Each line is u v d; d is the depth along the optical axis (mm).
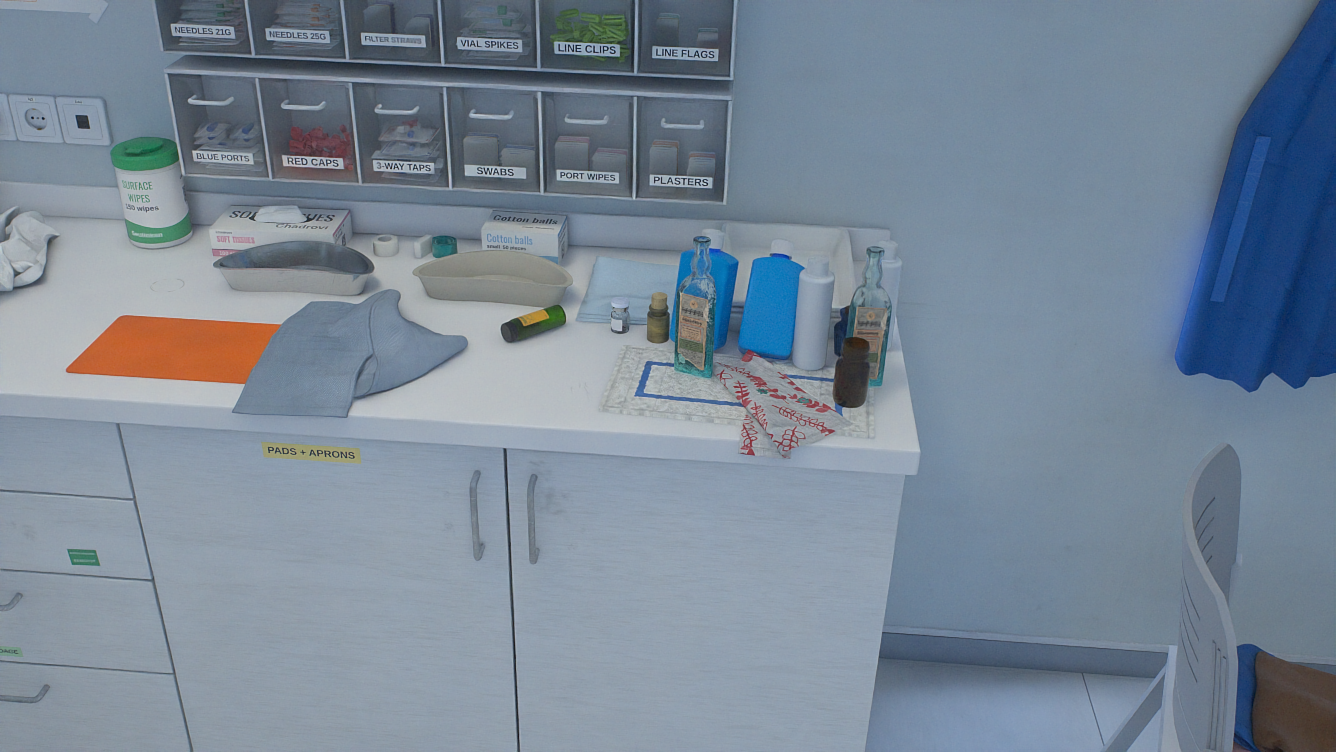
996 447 2329
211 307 1939
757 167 2096
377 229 2194
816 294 1734
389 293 1908
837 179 2095
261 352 1814
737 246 2126
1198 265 2119
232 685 1979
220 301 1958
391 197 2177
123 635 1944
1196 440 2287
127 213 2098
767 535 1750
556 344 1862
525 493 1747
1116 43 1948
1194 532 1721
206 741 2048
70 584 1901
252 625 1912
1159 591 2462
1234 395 2235
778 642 1845
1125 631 2518
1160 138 2017
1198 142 2015
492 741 1994
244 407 1679
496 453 1718
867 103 2027
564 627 1864
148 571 1875
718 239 1801
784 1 1957
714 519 1743
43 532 1854
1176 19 1923
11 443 1776
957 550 2453
